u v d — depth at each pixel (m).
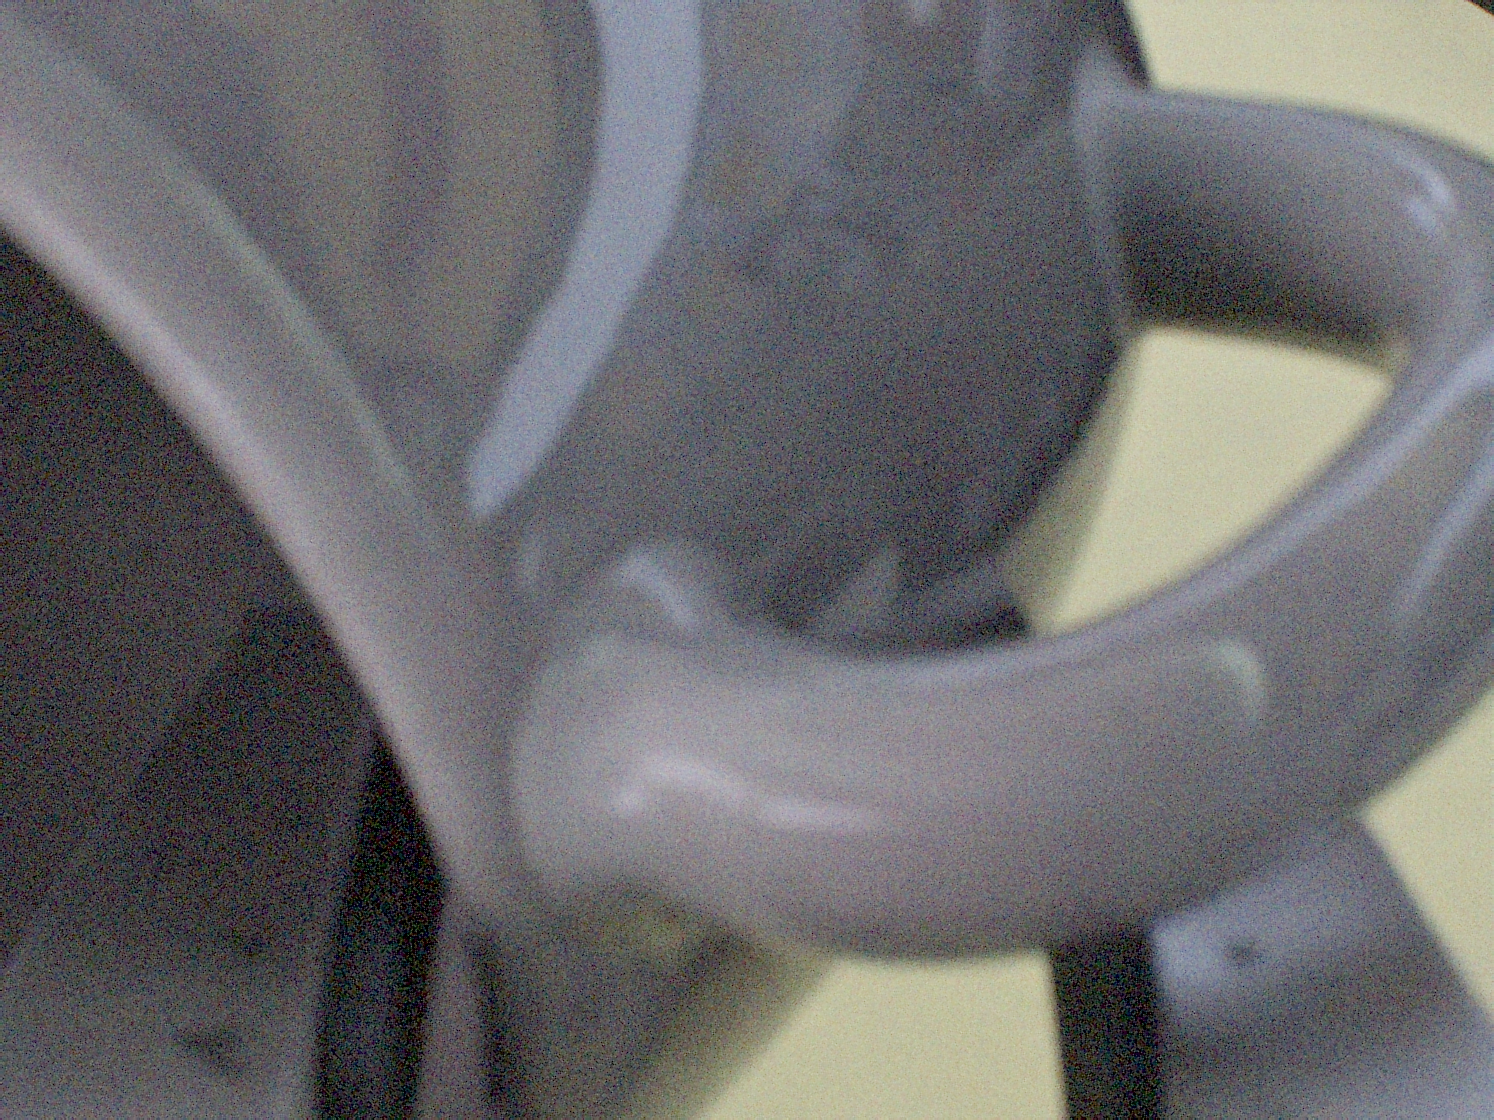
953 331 0.143
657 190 0.134
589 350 0.130
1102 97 0.155
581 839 0.128
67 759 0.176
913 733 0.122
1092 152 0.154
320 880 0.134
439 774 0.127
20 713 0.176
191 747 0.144
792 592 0.136
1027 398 0.148
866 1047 0.390
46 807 0.175
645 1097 0.139
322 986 0.129
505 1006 0.133
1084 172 0.154
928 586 0.143
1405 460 0.127
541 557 0.128
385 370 0.125
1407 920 0.132
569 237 0.131
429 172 0.129
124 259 0.124
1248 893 0.134
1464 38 0.495
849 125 0.141
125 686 0.178
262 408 0.124
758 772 0.124
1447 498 0.126
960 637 0.146
